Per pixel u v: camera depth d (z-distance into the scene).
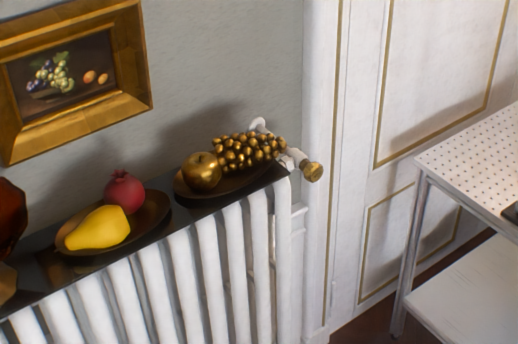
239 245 1.116
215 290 1.141
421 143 1.730
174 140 1.174
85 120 0.999
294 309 1.752
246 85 1.214
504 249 1.975
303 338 1.851
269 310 1.296
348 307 1.984
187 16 1.048
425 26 1.475
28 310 0.901
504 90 1.879
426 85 1.607
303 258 1.638
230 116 1.231
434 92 1.648
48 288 0.917
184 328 1.244
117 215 0.937
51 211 1.082
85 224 0.930
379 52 1.467
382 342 1.984
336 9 1.221
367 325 2.036
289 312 1.350
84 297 0.950
